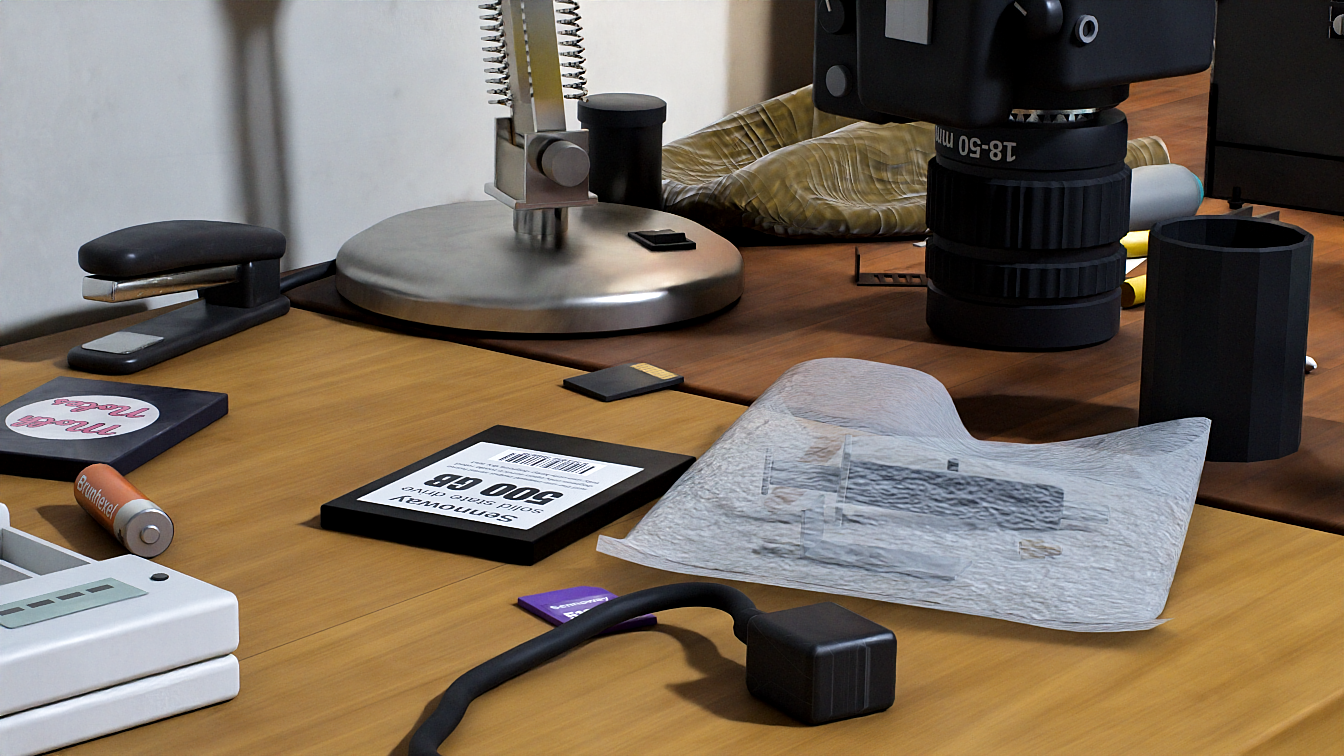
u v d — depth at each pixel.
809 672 0.838
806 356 1.181
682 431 1.095
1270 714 0.857
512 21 1.248
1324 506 1.022
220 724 0.837
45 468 1.031
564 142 1.229
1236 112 1.434
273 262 1.225
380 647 0.893
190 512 1.002
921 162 1.401
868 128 1.388
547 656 0.876
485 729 0.837
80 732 0.819
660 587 0.905
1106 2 1.143
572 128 1.439
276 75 1.293
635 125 1.326
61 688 0.813
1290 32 1.414
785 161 1.349
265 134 1.293
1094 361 1.182
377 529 0.981
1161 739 0.839
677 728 0.840
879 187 1.382
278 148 1.300
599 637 0.903
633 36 1.461
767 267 1.309
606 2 1.443
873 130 1.388
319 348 1.187
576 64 1.241
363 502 0.991
